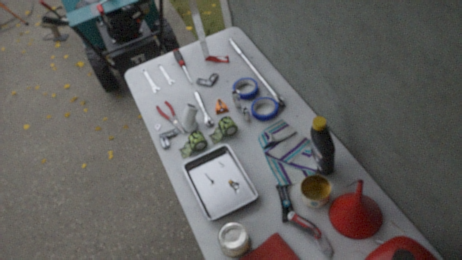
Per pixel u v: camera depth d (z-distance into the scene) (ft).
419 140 2.992
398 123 3.150
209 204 4.060
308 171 4.129
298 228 3.758
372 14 2.822
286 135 4.442
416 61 2.598
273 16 4.533
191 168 4.384
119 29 7.846
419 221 3.537
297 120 4.600
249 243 3.689
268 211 3.919
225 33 5.866
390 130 3.285
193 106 4.704
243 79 5.060
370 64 3.130
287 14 4.193
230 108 4.885
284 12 4.239
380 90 3.140
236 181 4.187
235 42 5.694
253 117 4.733
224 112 4.850
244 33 5.799
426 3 2.339
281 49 4.768
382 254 2.966
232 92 4.711
